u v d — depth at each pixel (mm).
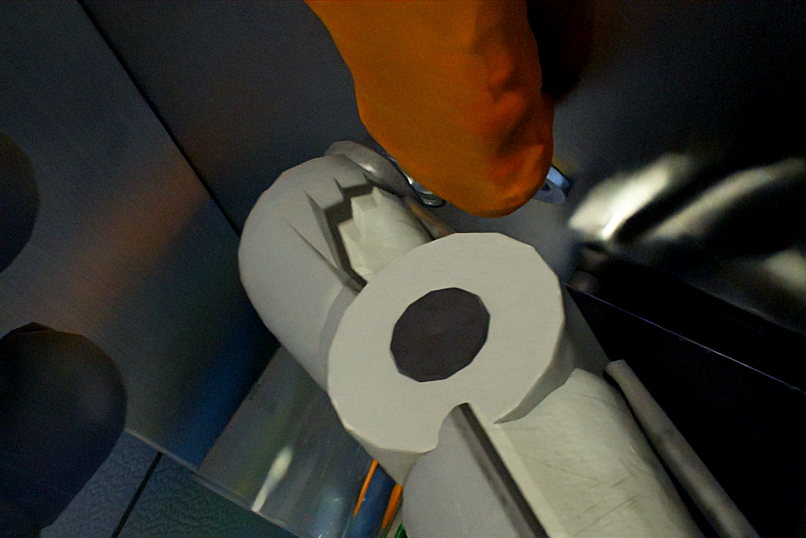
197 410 585
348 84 305
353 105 317
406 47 199
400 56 203
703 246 288
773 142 225
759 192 247
